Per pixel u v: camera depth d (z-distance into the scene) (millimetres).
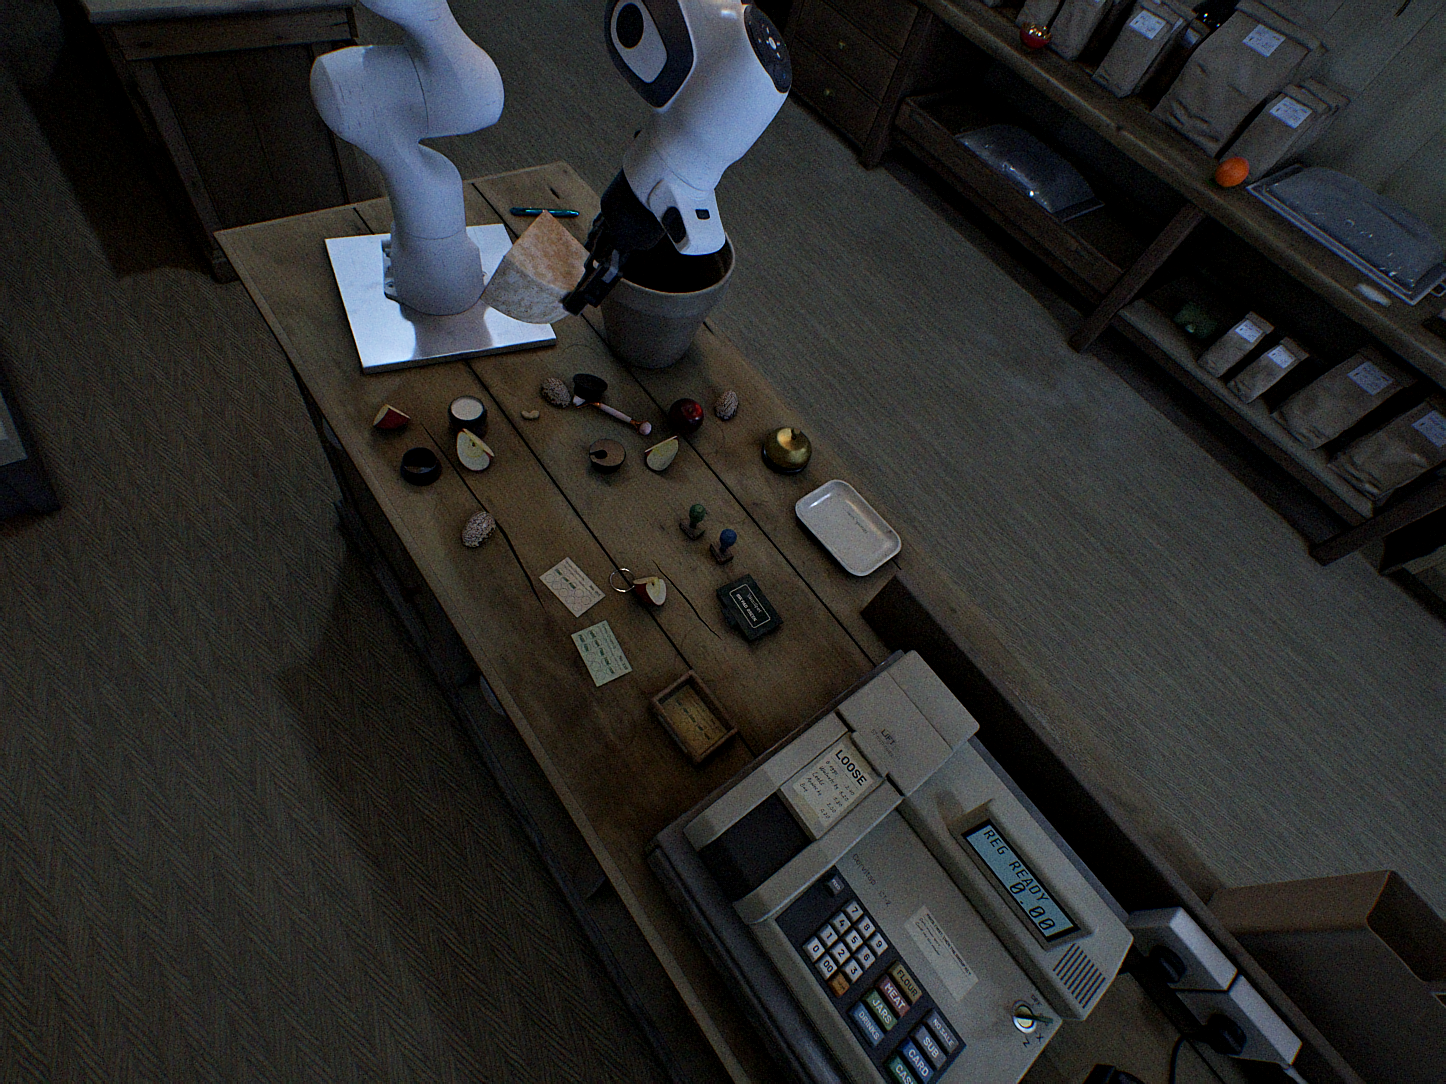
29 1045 1313
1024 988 724
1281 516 2865
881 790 744
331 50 2045
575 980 1544
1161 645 2382
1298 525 2858
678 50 606
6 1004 1335
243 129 2072
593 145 3207
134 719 1627
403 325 1185
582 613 999
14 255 2228
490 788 1710
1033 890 710
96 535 1827
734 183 3286
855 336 2891
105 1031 1345
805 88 3681
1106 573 2500
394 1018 1445
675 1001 1448
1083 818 905
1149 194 3318
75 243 2303
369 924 1518
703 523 1125
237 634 1772
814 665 1035
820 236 3209
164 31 1784
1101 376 3104
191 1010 1386
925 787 782
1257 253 3094
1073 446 2820
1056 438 2823
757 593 1059
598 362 1259
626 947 1479
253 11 1841
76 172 2464
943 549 2400
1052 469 2723
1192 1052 867
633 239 743
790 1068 710
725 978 769
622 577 1044
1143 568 2551
